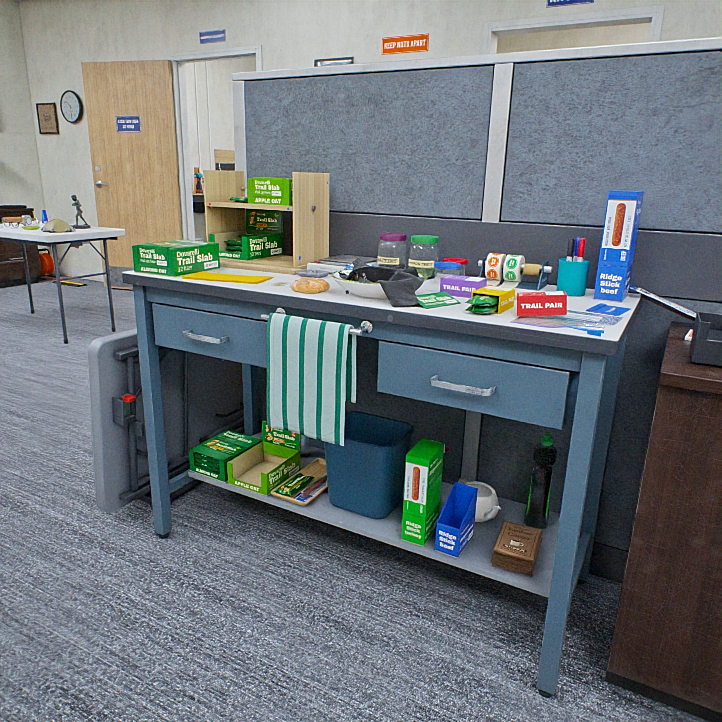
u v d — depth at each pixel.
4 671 1.400
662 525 1.190
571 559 1.247
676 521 1.175
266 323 1.499
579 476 1.194
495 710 1.329
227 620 1.577
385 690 1.374
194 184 6.915
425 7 4.034
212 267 1.733
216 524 2.005
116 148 5.468
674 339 1.335
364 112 1.781
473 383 1.267
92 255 6.288
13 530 1.944
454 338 1.262
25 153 6.193
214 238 1.888
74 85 5.803
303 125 1.891
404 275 1.375
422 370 1.318
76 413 2.886
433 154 1.712
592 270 1.579
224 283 1.538
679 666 1.245
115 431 1.925
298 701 1.340
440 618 1.603
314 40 4.481
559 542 1.251
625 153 1.477
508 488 1.857
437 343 1.284
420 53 4.126
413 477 1.545
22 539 1.899
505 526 1.594
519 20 3.766
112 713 1.299
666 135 1.427
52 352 3.833
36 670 1.405
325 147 1.873
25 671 1.402
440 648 1.500
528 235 1.636
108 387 1.856
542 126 1.554
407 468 1.546
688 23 3.365
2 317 4.692
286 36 4.584
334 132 1.845
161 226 5.555
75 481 2.259
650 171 1.461
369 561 1.832
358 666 1.439
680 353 1.226
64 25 5.672
